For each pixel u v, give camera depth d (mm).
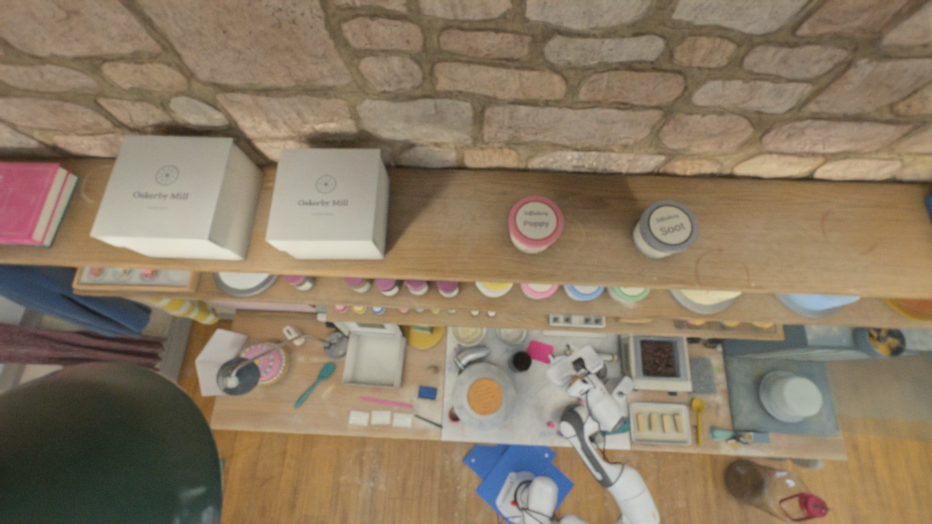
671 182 749
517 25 471
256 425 1598
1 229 692
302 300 1003
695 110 595
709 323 1270
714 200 736
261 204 748
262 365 1541
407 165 781
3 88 623
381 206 674
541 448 2376
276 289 1012
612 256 707
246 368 1173
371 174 647
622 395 1427
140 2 464
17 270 1356
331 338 1671
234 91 600
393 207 742
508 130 664
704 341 1669
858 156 688
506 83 553
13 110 667
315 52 516
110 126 702
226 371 1142
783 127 622
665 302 987
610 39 479
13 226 694
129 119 679
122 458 348
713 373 1631
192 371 2551
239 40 502
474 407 1446
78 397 369
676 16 449
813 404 1471
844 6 423
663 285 692
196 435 399
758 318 972
